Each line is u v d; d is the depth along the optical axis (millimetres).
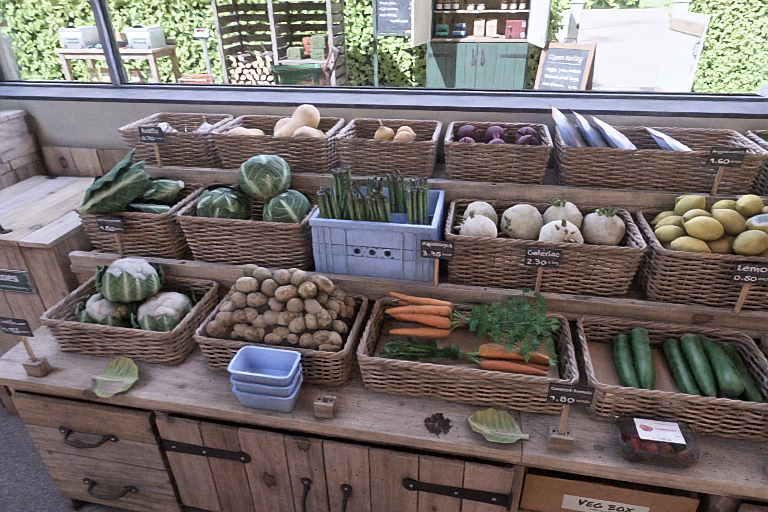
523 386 1086
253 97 1880
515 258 1280
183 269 1463
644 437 985
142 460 1374
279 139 1568
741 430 1041
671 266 1231
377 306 1321
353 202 1308
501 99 1767
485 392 1129
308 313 1198
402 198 1457
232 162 1655
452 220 1438
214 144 1716
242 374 1091
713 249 1204
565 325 1233
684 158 1366
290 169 1626
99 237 1533
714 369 1084
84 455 1419
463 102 1736
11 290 1646
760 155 1322
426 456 1140
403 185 1444
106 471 1439
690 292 1240
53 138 2069
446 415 1132
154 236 1482
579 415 1124
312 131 1583
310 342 1188
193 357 1324
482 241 1271
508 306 1252
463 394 1138
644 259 1322
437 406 1156
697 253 1179
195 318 1330
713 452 1031
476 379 1108
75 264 1538
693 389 1072
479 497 1150
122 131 1667
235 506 1374
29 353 1247
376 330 1314
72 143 2062
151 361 1303
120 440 1349
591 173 1438
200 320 1357
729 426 1036
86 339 1302
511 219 1373
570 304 1267
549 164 1721
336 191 1497
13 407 1979
